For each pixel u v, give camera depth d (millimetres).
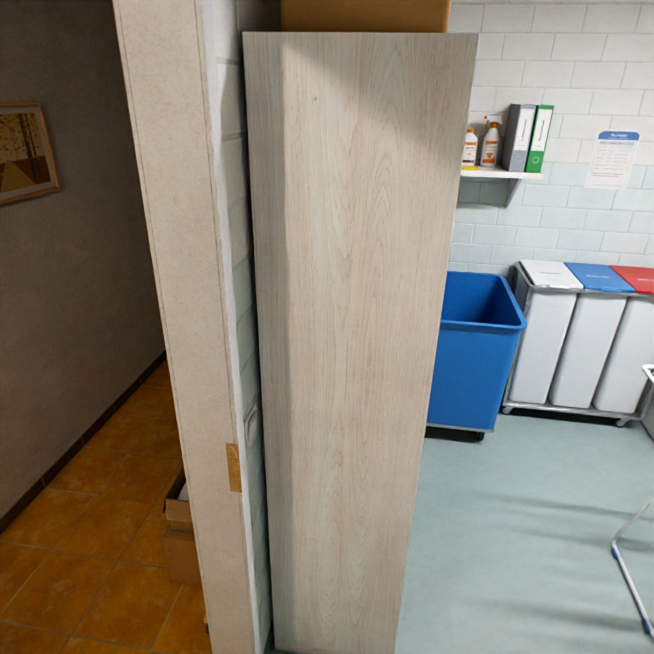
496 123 2553
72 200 2395
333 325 1096
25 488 2252
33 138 2106
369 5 879
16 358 2128
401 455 1232
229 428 1068
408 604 1874
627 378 2748
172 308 953
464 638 1761
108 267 2741
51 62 2176
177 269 912
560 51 2461
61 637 1735
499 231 2908
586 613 1857
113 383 2896
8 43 1939
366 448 1240
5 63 1933
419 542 2135
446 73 840
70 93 2314
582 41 2428
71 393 2519
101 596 1877
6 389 2087
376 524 1356
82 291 2533
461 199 2861
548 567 2035
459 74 838
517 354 2808
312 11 897
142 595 1885
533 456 2661
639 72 2447
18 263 2091
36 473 2315
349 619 1567
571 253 2898
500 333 2348
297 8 899
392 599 1488
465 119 867
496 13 2434
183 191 842
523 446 2735
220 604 1368
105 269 2715
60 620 1790
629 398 2803
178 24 726
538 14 2408
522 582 1969
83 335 2574
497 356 2411
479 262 3011
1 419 2075
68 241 2393
